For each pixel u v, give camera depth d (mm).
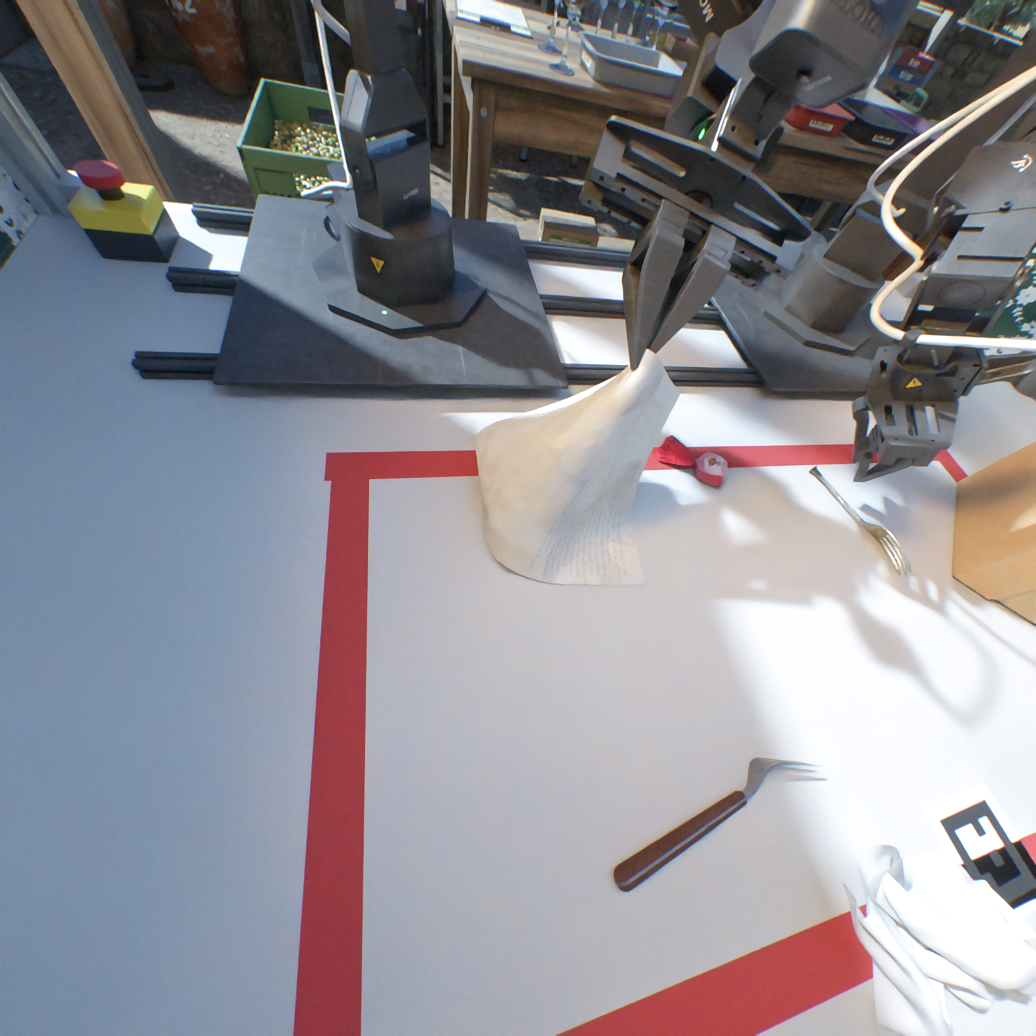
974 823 347
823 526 488
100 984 216
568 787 303
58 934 222
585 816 296
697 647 379
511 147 2895
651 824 301
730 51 221
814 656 398
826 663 396
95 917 227
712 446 521
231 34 2248
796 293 647
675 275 284
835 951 284
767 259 263
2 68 2128
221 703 287
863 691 389
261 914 240
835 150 1242
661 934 271
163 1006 217
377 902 252
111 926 227
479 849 275
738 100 212
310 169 1141
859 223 578
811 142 1212
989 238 283
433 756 296
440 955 246
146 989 218
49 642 286
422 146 419
